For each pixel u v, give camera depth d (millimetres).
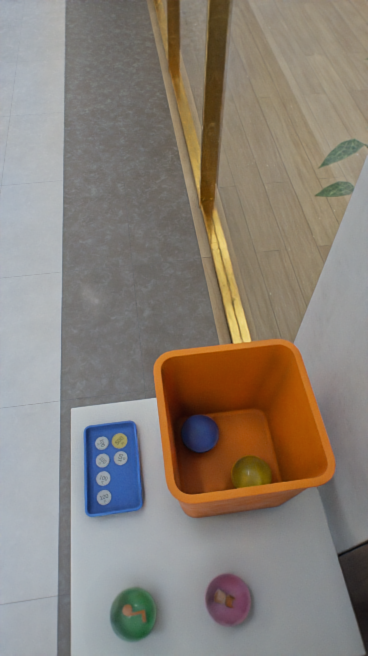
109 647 624
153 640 628
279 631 635
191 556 686
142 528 707
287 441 704
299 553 689
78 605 651
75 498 732
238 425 796
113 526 709
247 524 711
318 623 640
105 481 741
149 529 707
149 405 821
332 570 677
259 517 717
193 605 651
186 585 665
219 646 625
